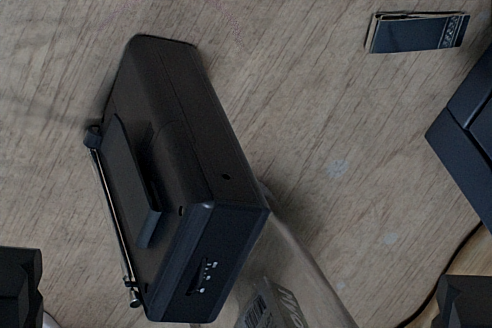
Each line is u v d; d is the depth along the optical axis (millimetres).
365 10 497
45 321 555
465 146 536
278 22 486
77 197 517
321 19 493
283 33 491
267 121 524
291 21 488
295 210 573
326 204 578
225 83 500
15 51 451
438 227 623
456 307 151
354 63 517
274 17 483
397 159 572
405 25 502
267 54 496
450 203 611
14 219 514
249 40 487
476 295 154
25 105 471
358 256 617
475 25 526
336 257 611
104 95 482
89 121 489
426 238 626
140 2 455
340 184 571
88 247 542
